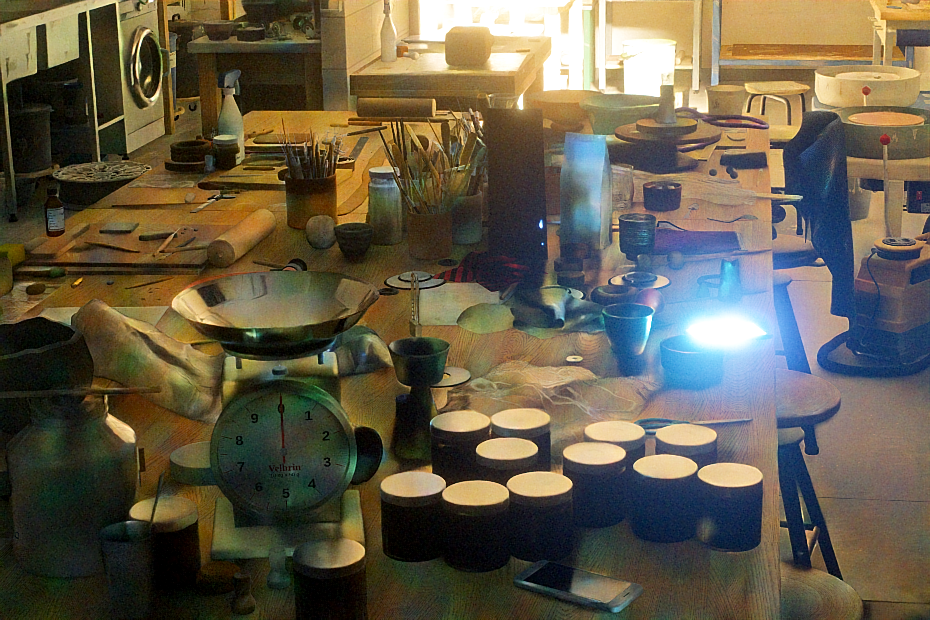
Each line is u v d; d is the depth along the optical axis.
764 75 11.200
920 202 6.561
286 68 6.591
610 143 4.688
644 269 3.495
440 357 2.471
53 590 2.101
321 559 1.957
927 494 4.381
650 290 3.194
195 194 4.297
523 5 8.266
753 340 3.046
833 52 10.629
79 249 3.716
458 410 2.676
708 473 2.190
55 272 3.549
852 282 4.592
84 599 2.075
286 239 3.852
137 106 9.211
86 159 8.884
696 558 2.157
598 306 3.227
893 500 4.348
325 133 5.150
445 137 3.846
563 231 3.726
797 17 11.060
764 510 2.301
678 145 4.801
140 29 9.124
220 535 2.196
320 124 5.306
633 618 1.999
